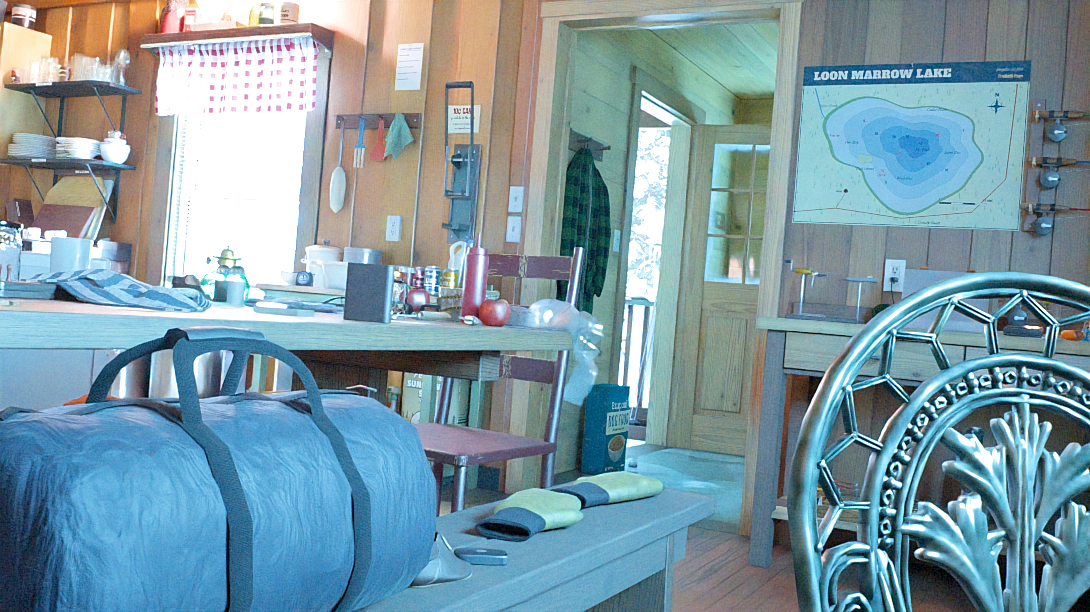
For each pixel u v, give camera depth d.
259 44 5.066
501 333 2.047
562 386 2.759
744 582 3.229
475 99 4.599
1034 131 3.539
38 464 0.782
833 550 0.824
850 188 3.835
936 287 0.885
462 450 2.457
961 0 3.683
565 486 2.104
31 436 0.805
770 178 3.959
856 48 3.847
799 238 3.918
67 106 5.870
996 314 0.892
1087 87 3.486
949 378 0.874
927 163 3.713
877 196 3.789
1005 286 0.898
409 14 4.780
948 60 3.696
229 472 0.920
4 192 6.070
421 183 4.734
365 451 1.114
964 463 0.863
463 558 1.408
